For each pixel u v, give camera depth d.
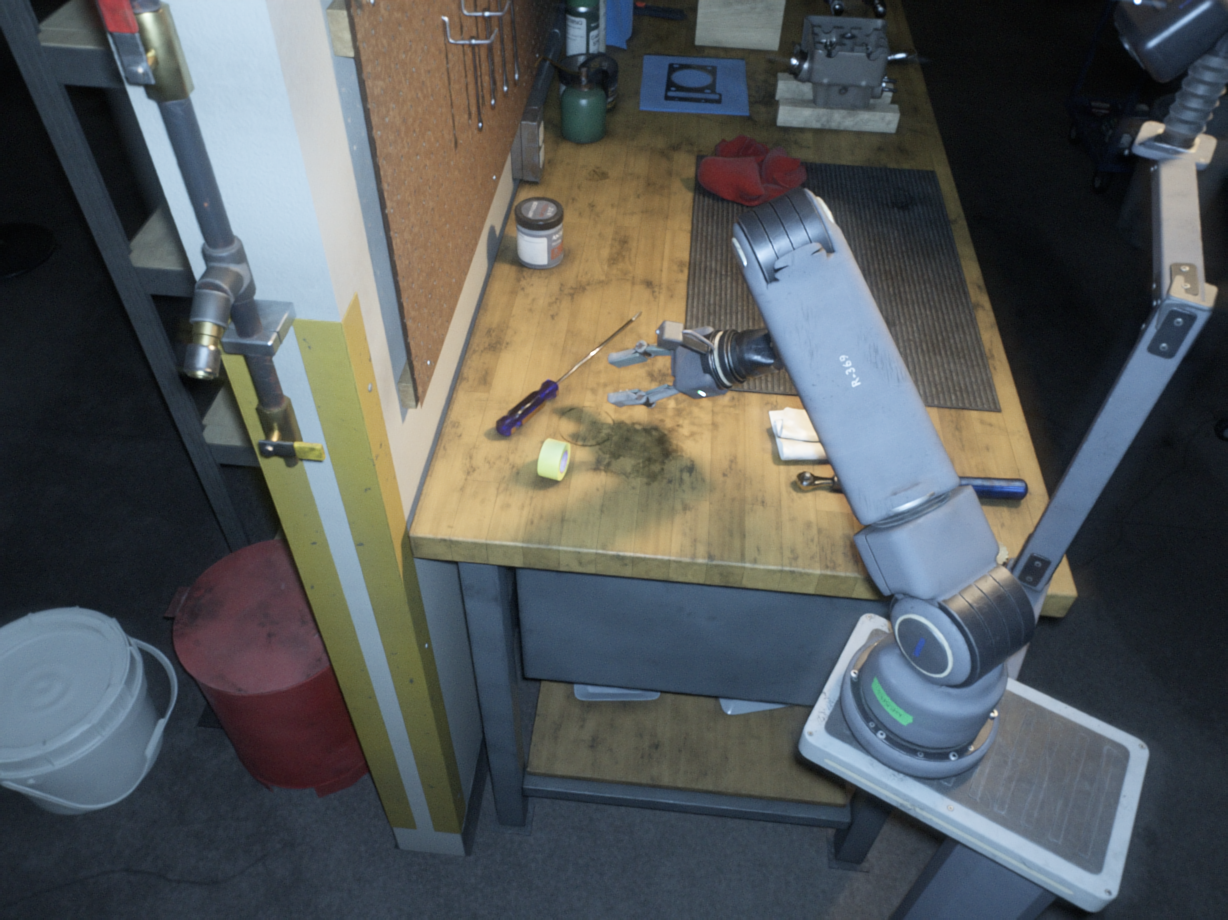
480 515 1.094
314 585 1.125
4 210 3.132
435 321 1.071
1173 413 2.569
